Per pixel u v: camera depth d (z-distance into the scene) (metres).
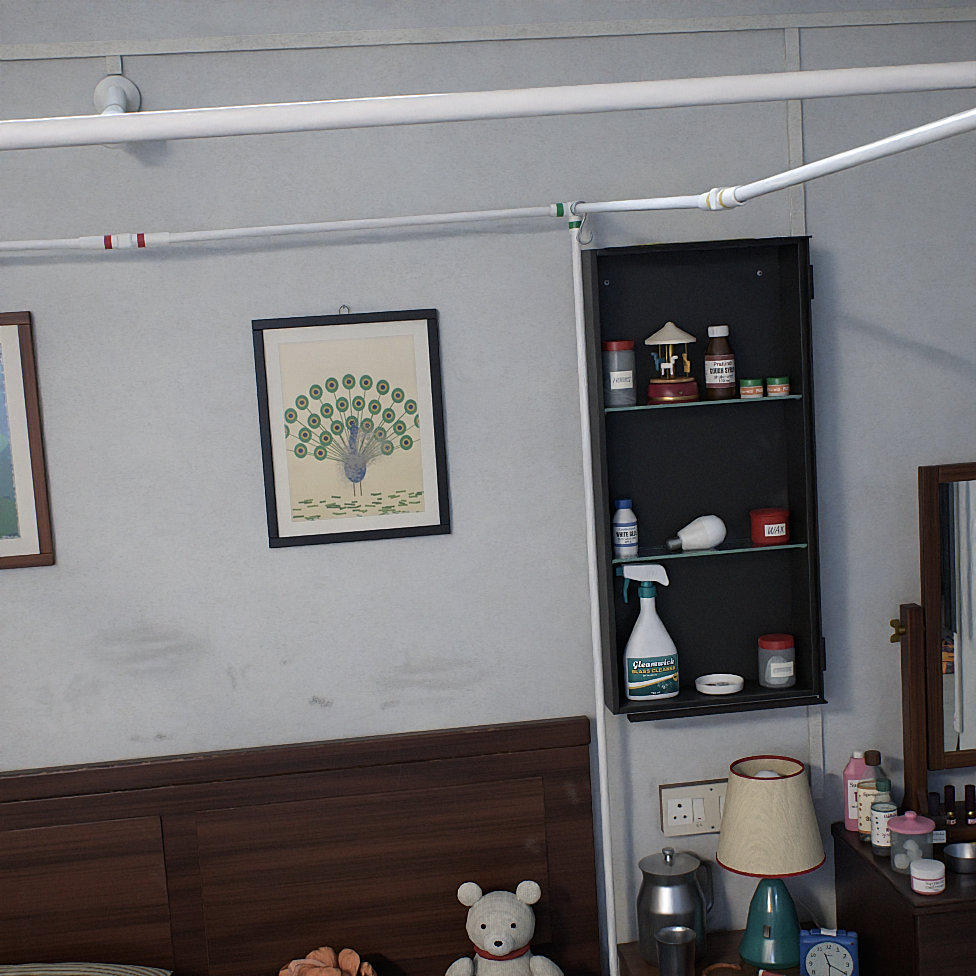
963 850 2.845
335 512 2.877
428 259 2.855
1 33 2.710
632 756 3.021
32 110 2.732
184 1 2.744
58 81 2.732
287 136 2.795
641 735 3.019
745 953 2.919
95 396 2.804
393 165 2.826
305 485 2.864
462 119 0.916
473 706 2.967
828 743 3.072
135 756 2.892
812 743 3.055
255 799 2.881
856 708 3.072
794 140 2.907
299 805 2.889
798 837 2.840
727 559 2.993
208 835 2.873
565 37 2.834
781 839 2.831
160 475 2.836
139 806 2.854
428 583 2.927
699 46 2.875
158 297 2.798
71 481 2.816
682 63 2.874
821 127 2.923
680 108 2.884
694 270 2.917
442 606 2.936
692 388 2.856
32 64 2.723
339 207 2.822
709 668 3.014
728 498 2.979
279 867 2.898
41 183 2.748
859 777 3.006
